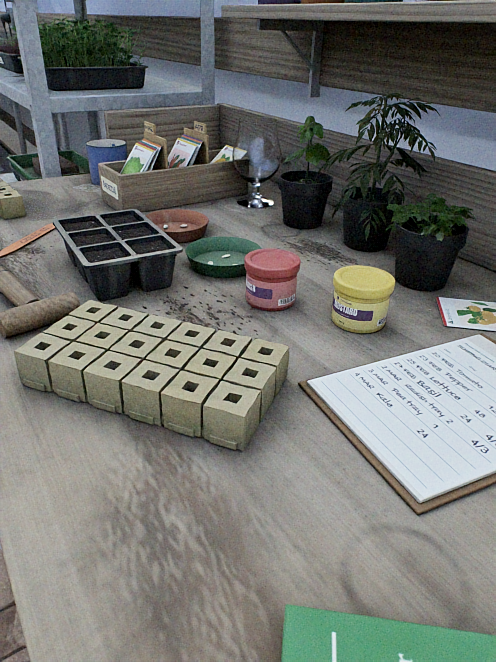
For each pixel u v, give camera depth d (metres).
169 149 1.236
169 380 0.448
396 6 0.659
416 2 0.635
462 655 0.275
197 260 0.759
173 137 1.229
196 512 0.373
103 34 1.340
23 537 0.354
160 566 0.336
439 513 0.378
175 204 0.980
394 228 0.683
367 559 0.344
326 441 0.440
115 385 0.449
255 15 0.899
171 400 0.431
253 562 0.341
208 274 0.714
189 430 0.436
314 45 1.012
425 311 0.644
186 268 0.741
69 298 0.596
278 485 0.397
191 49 1.441
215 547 0.349
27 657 1.100
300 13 0.806
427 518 0.374
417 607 0.317
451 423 0.452
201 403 0.421
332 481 0.402
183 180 0.969
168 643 0.295
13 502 0.379
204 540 0.354
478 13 0.575
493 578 0.335
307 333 0.592
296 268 0.618
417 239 0.652
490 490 0.398
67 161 1.879
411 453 0.419
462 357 0.542
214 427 0.426
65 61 1.506
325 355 0.554
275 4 0.851
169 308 0.637
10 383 0.501
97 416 0.462
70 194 1.036
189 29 1.424
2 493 0.386
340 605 0.317
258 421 0.451
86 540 0.353
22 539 0.352
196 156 1.016
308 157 0.842
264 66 1.188
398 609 0.316
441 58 0.814
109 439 0.437
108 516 0.369
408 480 0.394
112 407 0.460
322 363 0.541
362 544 0.354
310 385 0.496
